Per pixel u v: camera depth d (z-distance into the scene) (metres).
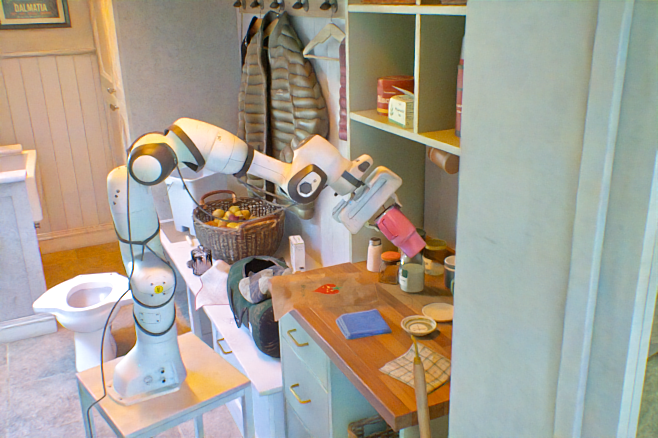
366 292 1.999
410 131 1.740
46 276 4.425
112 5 3.514
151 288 1.665
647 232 0.650
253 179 3.467
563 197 0.740
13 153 3.968
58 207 4.783
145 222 1.684
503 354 0.891
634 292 0.672
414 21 2.047
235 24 3.819
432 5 1.556
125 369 1.796
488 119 0.837
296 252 3.149
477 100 0.851
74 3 4.496
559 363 0.792
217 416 2.905
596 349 0.734
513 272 0.842
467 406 0.995
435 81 1.685
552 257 0.772
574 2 0.681
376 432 1.898
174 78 3.761
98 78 4.642
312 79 2.849
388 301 1.940
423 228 2.302
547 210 0.767
